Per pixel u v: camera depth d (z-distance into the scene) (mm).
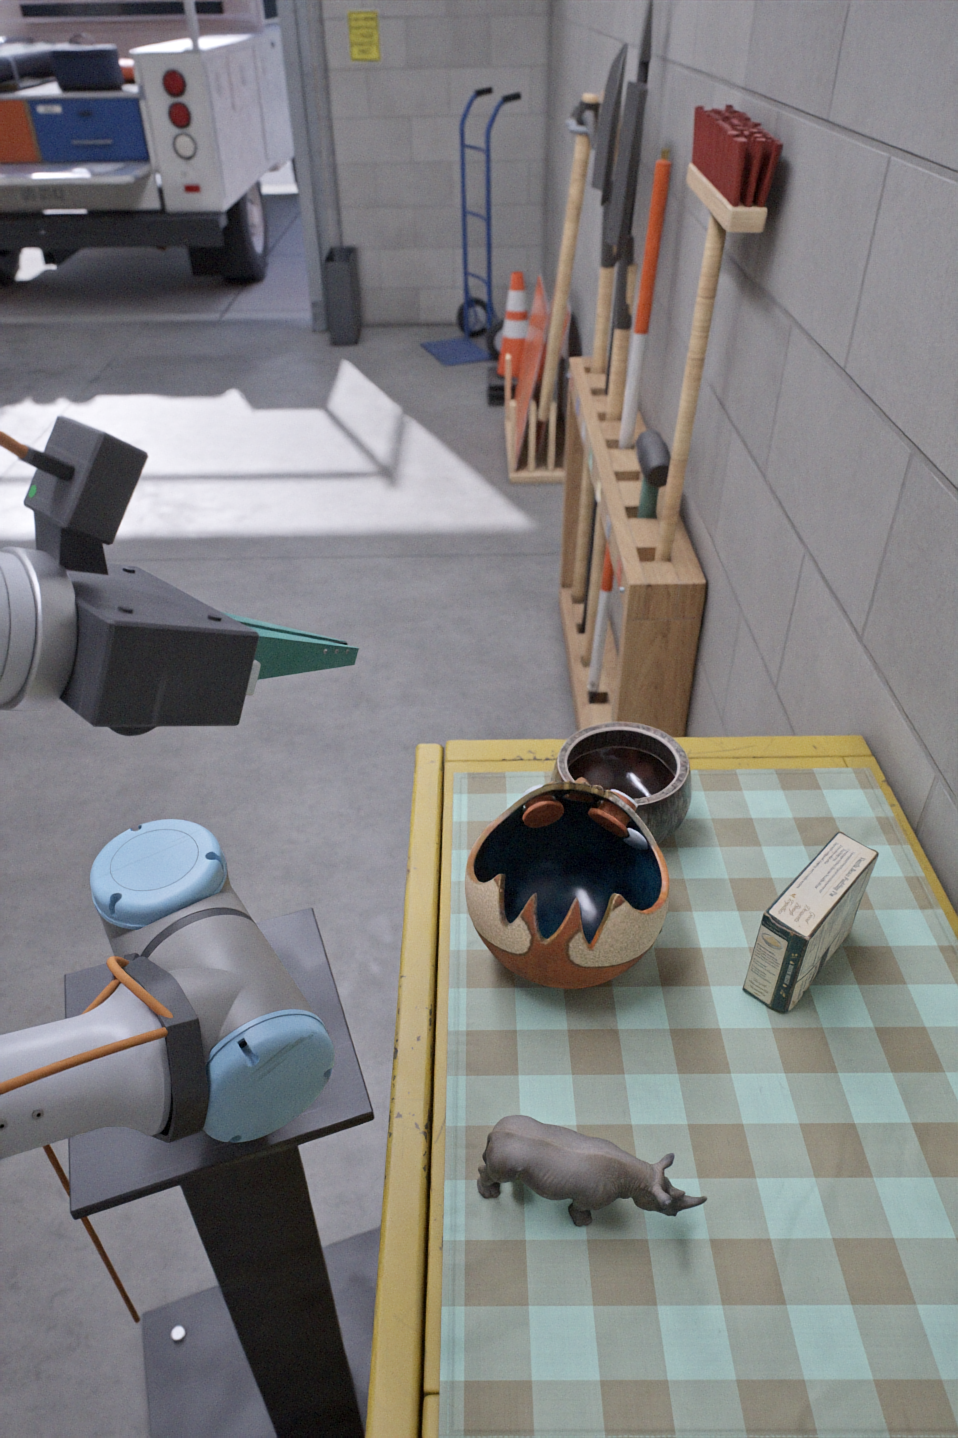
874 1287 558
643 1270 567
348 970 1920
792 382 1182
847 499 1011
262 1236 900
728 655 1502
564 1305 553
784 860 828
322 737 2517
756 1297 555
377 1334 546
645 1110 647
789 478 1198
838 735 1044
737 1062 675
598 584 2492
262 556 3325
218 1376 1353
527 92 4865
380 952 1954
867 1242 578
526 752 952
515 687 2681
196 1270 1476
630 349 2420
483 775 924
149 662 396
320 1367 1100
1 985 1906
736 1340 538
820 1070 669
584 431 2247
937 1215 590
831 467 1055
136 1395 1347
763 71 1287
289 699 2654
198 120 5128
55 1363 1380
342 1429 1224
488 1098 656
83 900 2080
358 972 1915
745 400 1390
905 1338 537
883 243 915
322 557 3312
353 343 5246
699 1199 570
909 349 863
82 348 5294
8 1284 1465
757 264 1323
